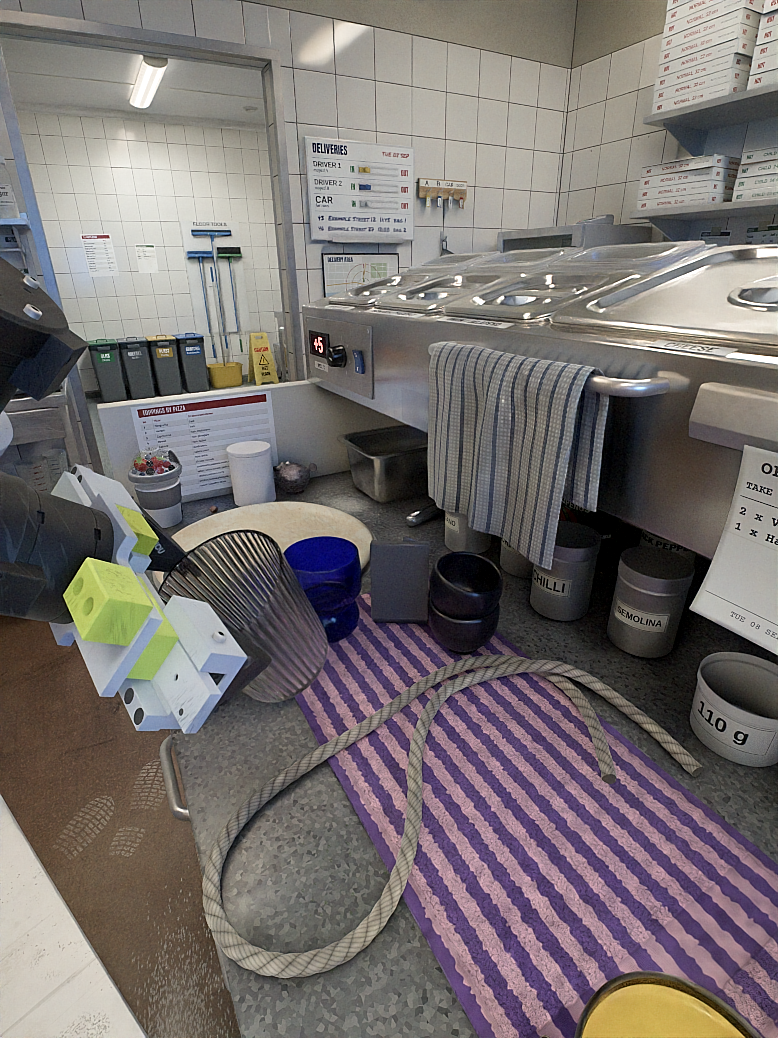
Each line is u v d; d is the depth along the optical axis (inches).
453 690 20.10
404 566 22.83
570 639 23.49
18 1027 13.33
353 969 12.36
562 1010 11.41
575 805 15.96
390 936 12.99
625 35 100.37
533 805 15.99
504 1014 11.38
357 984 12.09
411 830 14.85
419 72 97.86
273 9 83.69
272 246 253.33
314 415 40.64
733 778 16.87
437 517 35.36
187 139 221.39
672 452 15.10
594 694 20.41
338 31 89.16
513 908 13.36
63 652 76.84
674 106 82.42
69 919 15.73
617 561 29.68
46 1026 13.36
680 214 86.75
